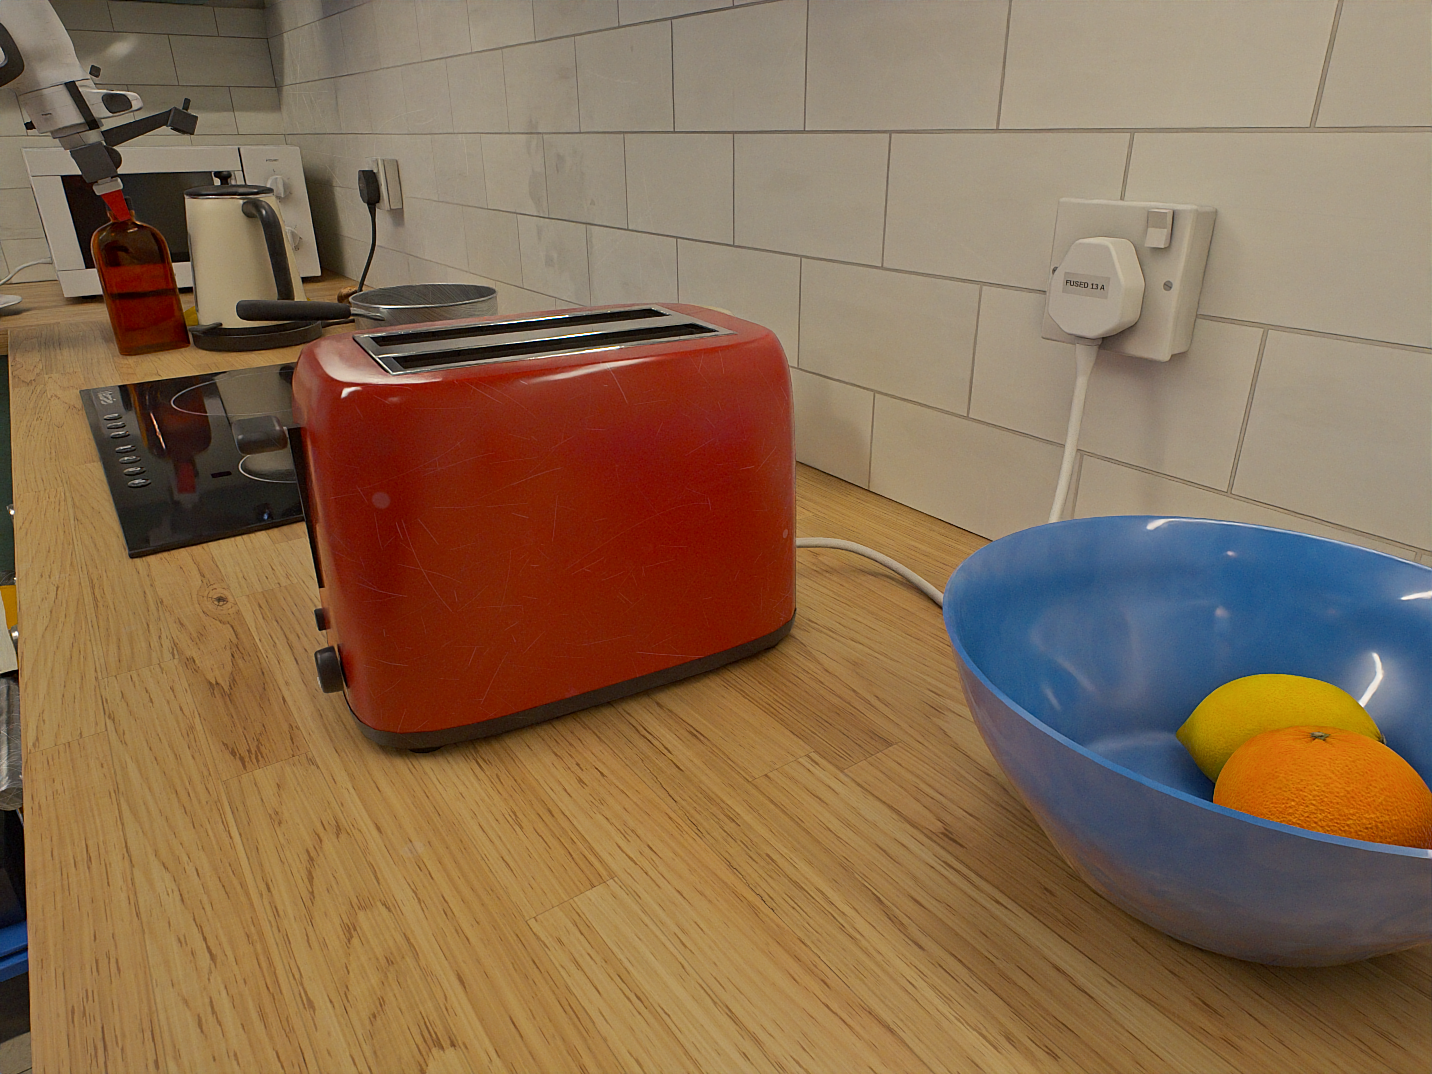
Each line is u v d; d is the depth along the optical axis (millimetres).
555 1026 329
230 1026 330
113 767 465
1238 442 541
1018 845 410
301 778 456
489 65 1220
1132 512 608
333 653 470
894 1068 313
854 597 629
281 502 781
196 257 1328
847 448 822
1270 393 520
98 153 1202
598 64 1005
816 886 389
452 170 1408
